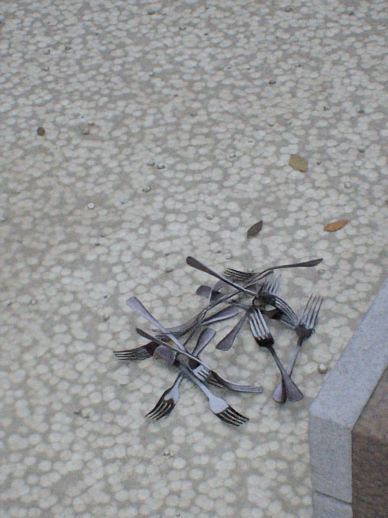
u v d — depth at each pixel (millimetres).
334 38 2429
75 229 2098
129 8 2575
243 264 2000
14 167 2233
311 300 1929
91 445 1766
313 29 2458
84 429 1788
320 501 1493
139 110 2320
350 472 1427
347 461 1414
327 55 2390
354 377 1414
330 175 2137
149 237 2067
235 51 2428
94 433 1781
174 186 2154
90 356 1888
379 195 2088
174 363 1847
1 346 1920
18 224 2121
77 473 1733
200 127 2266
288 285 1957
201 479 1706
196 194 2134
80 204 2143
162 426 1778
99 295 1980
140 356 1878
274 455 1723
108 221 2105
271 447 1734
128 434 1774
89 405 1819
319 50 2405
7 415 1820
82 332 1925
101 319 1942
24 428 1799
